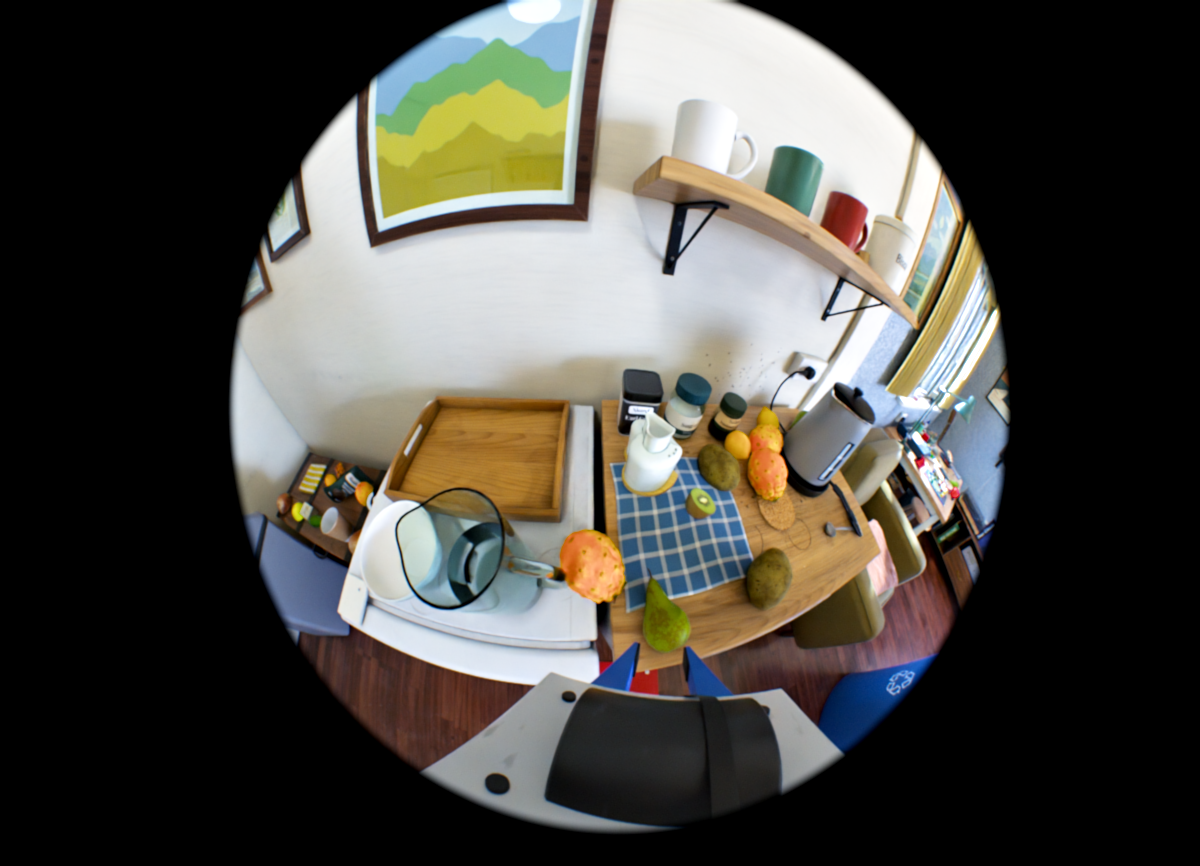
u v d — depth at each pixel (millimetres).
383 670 360
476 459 396
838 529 334
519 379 512
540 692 52
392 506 244
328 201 138
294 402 406
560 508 356
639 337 469
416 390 492
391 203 207
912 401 745
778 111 168
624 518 350
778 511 375
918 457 666
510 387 525
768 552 274
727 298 419
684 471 430
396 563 225
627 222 319
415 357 429
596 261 360
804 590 267
